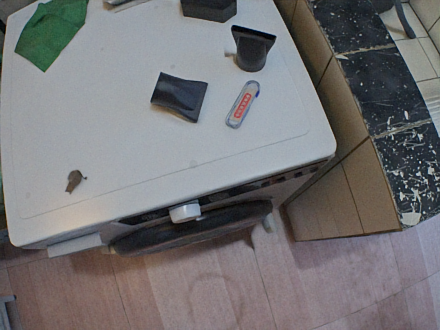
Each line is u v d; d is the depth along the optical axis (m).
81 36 0.558
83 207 0.490
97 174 0.500
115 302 1.262
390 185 0.448
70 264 1.295
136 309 1.256
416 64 0.834
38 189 0.496
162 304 1.260
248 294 1.265
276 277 1.277
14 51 0.554
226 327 1.237
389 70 0.488
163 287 1.275
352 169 0.569
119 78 0.534
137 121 0.517
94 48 0.551
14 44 0.565
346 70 0.488
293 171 0.535
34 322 1.236
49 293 1.267
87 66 0.542
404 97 0.478
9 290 1.266
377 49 0.497
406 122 0.468
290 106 0.517
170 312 1.253
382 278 1.262
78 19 0.557
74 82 0.536
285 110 0.516
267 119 0.513
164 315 1.250
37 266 1.293
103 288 1.274
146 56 0.542
